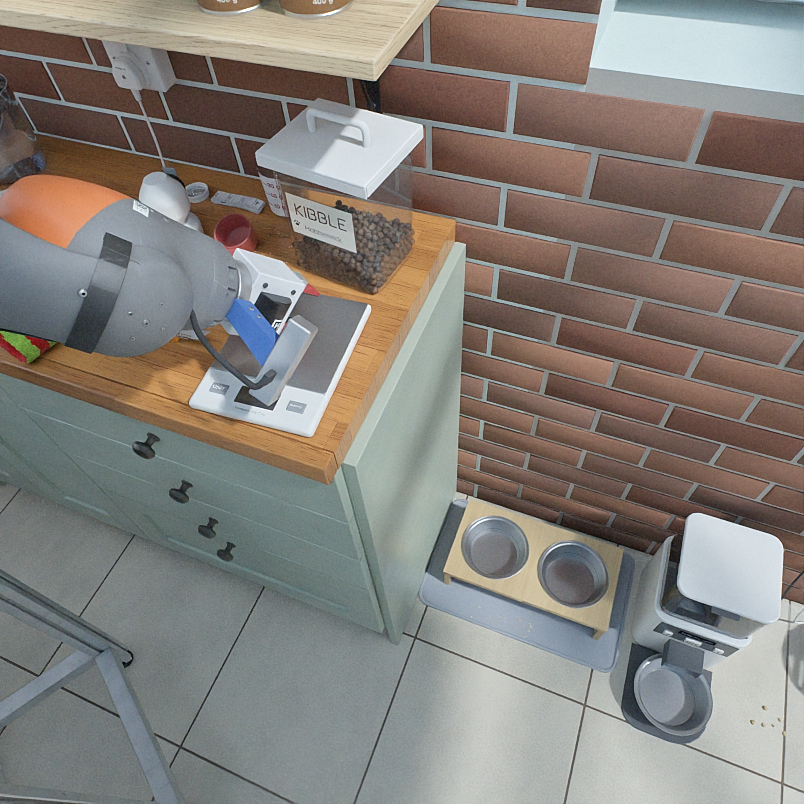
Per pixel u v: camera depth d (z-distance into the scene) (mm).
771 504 1193
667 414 1111
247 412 732
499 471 1491
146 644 1479
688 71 684
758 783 1250
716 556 1185
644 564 1524
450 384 1169
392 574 1147
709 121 699
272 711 1378
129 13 616
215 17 600
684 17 757
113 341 511
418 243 916
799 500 1152
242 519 1035
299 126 768
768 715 1319
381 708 1369
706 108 689
